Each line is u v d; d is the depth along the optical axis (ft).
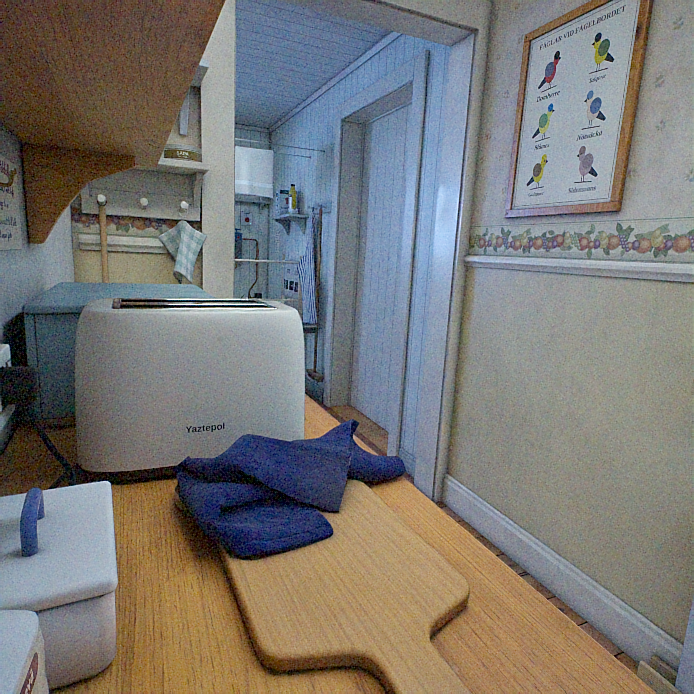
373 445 9.613
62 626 0.914
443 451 7.385
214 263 5.472
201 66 4.518
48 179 2.652
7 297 2.176
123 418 1.692
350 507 1.575
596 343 5.022
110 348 1.645
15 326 2.309
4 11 1.073
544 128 5.499
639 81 4.494
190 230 5.243
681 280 4.207
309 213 12.696
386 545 1.380
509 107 6.037
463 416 7.075
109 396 1.668
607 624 4.953
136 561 1.328
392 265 9.845
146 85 1.524
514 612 1.208
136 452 1.727
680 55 4.186
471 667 1.040
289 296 13.785
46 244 3.298
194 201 5.235
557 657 1.078
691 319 4.171
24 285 2.544
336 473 1.642
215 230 5.407
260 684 0.974
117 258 5.123
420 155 7.832
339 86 10.690
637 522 4.681
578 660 1.073
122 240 5.051
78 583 0.916
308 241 12.326
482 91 6.444
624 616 4.777
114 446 1.702
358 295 11.344
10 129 2.266
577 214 5.181
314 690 0.967
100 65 1.371
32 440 2.081
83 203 4.846
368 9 5.832
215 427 1.822
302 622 1.080
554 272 5.484
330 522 1.482
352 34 8.600
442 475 7.471
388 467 1.839
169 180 5.138
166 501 1.643
